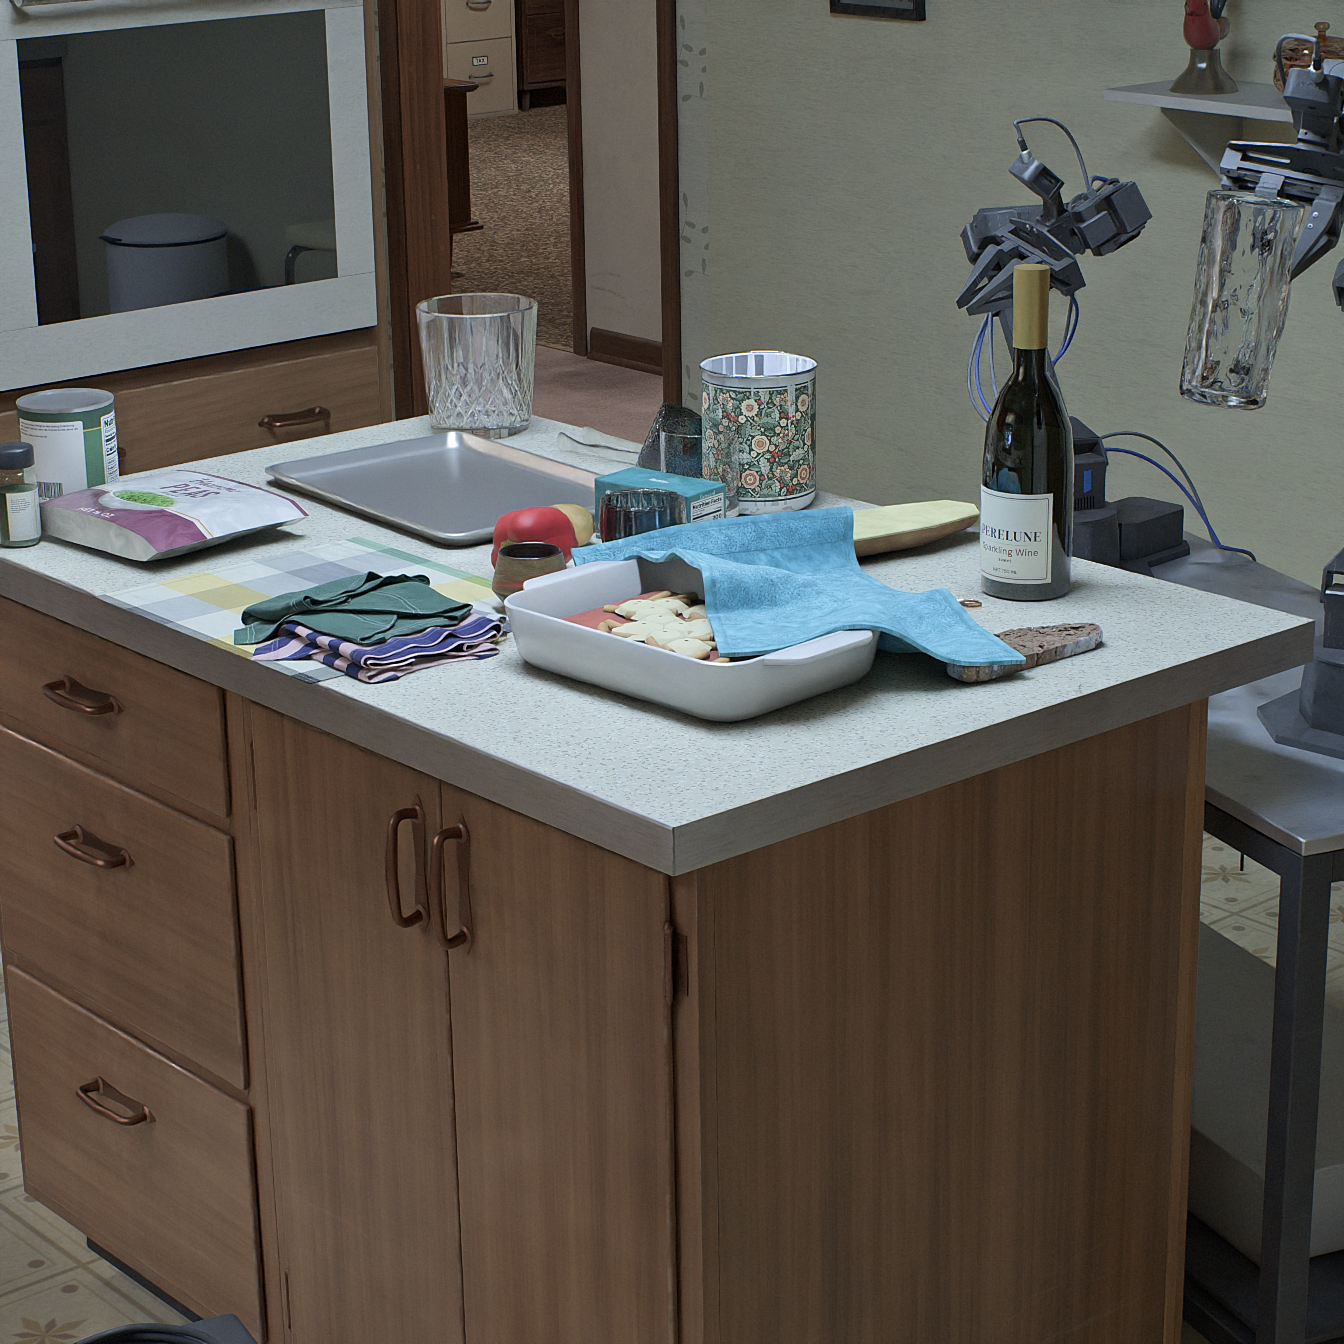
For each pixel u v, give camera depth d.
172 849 3.021
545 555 2.893
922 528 3.021
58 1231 3.614
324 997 2.854
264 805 2.863
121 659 3.018
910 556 3.035
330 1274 2.961
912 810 2.541
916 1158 2.648
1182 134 4.962
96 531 3.078
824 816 2.426
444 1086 2.724
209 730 2.912
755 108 5.960
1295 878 2.733
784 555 2.952
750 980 2.458
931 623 2.737
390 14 6.807
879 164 5.729
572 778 2.428
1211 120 5.003
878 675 2.669
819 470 6.045
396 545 3.107
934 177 5.625
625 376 8.124
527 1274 2.686
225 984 2.997
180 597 2.935
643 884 2.429
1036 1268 2.799
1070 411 5.489
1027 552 2.859
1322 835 2.724
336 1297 2.962
